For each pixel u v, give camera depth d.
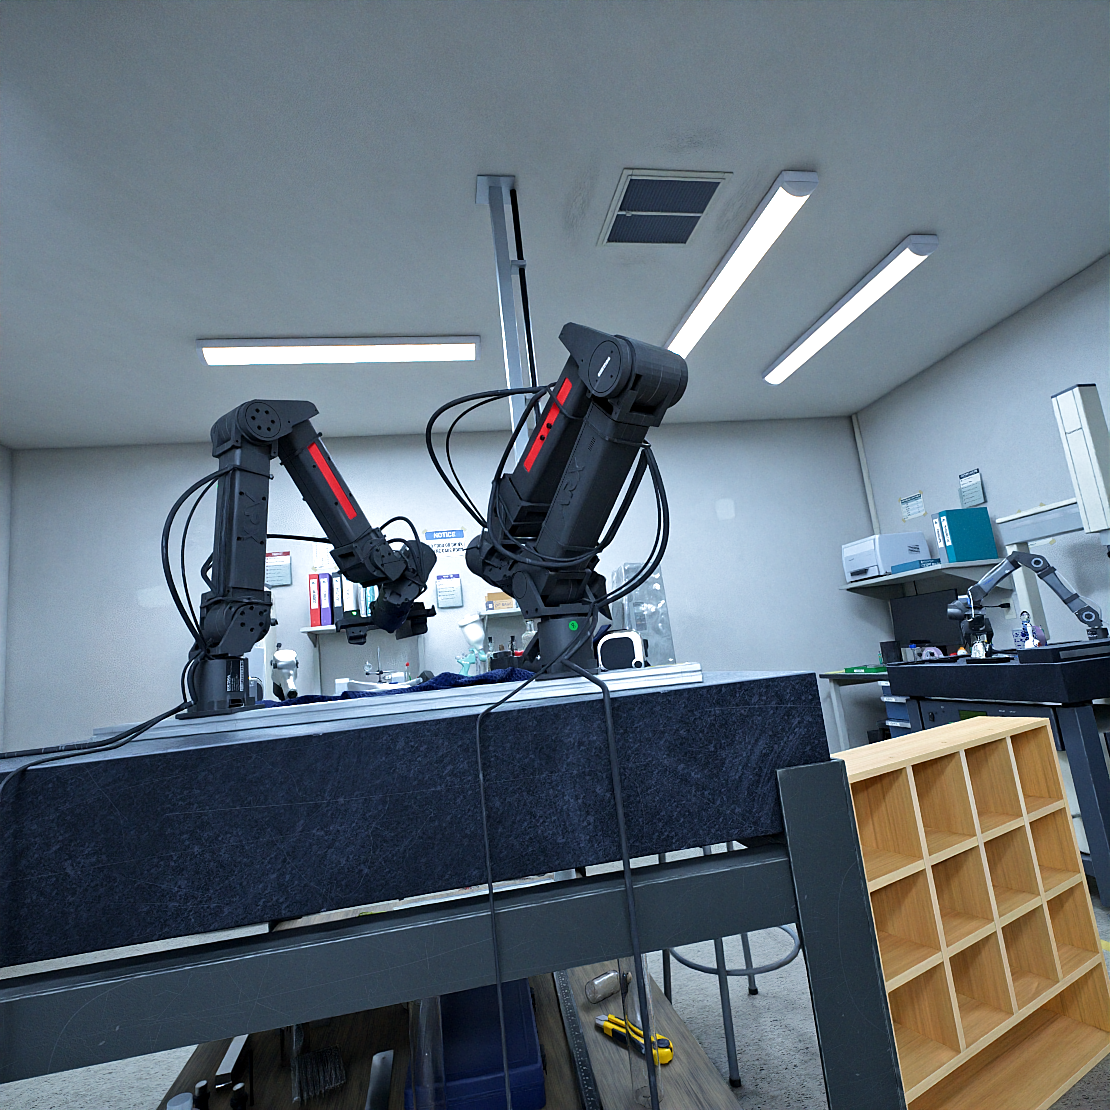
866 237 2.532
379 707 0.716
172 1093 1.101
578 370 0.637
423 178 1.984
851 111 1.907
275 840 0.549
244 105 1.672
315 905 0.545
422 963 0.548
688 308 2.917
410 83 1.661
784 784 0.626
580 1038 1.116
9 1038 0.490
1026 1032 1.511
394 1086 1.053
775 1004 1.766
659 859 1.777
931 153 2.115
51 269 2.205
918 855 1.272
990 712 2.406
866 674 3.632
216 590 0.763
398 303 2.630
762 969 1.524
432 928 0.555
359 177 1.952
